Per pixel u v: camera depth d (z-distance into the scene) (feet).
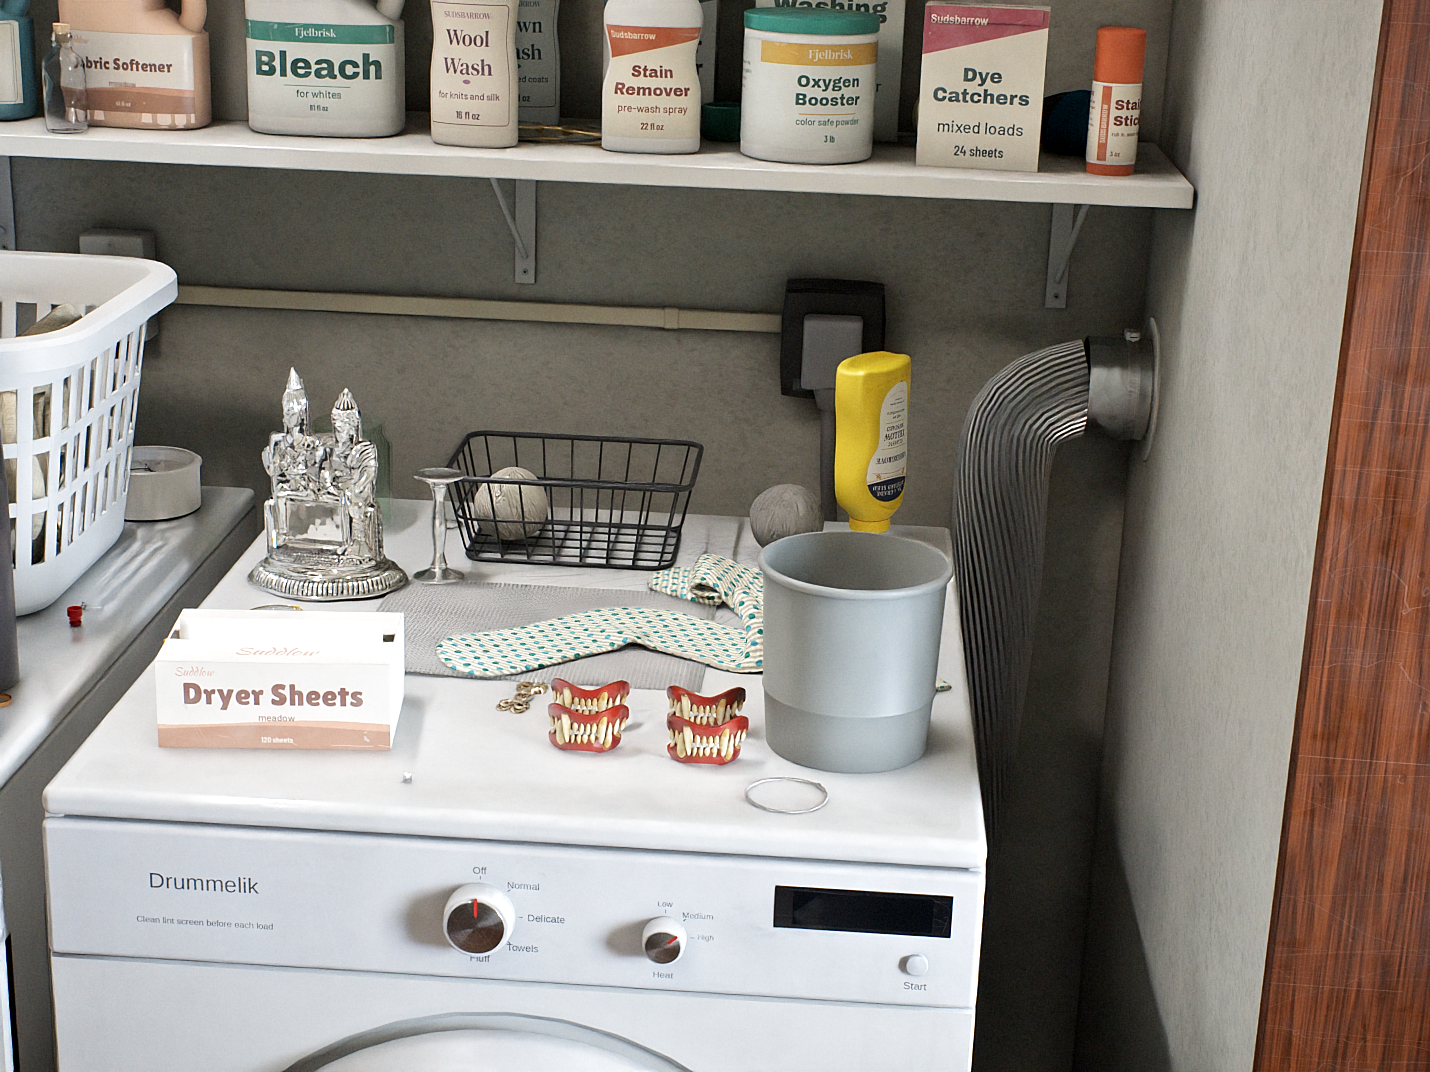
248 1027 5.509
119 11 7.068
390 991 5.453
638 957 5.366
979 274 7.899
